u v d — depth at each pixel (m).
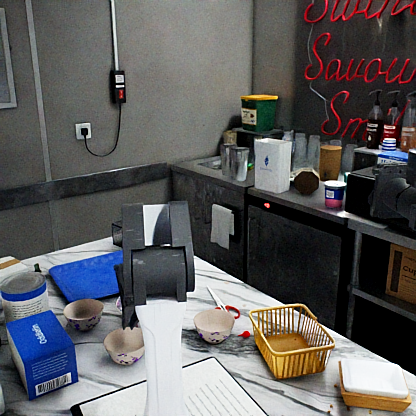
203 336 1.049
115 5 2.496
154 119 2.811
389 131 2.284
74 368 0.935
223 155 2.612
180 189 2.921
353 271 1.988
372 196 0.845
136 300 0.574
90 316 1.167
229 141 3.069
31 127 2.373
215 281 1.363
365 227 1.871
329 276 2.078
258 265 2.458
